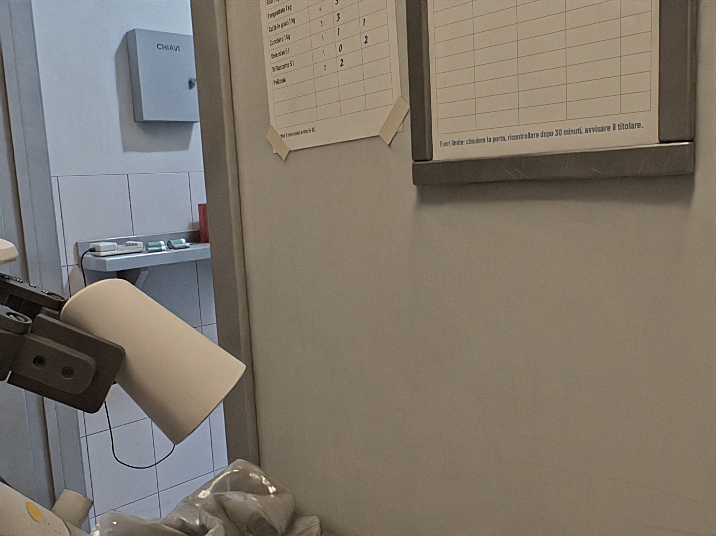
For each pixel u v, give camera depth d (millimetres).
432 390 639
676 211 451
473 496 618
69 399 288
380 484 712
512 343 563
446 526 648
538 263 535
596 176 479
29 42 1640
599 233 493
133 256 1789
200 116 853
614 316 493
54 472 1734
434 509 657
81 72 1858
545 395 546
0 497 306
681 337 459
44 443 1724
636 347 484
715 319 442
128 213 1977
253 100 791
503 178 536
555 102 501
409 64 593
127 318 297
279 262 795
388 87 629
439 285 615
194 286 2145
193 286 2142
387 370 681
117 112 1935
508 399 574
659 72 437
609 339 499
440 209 602
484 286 577
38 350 276
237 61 805
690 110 427
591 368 513
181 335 306
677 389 466
